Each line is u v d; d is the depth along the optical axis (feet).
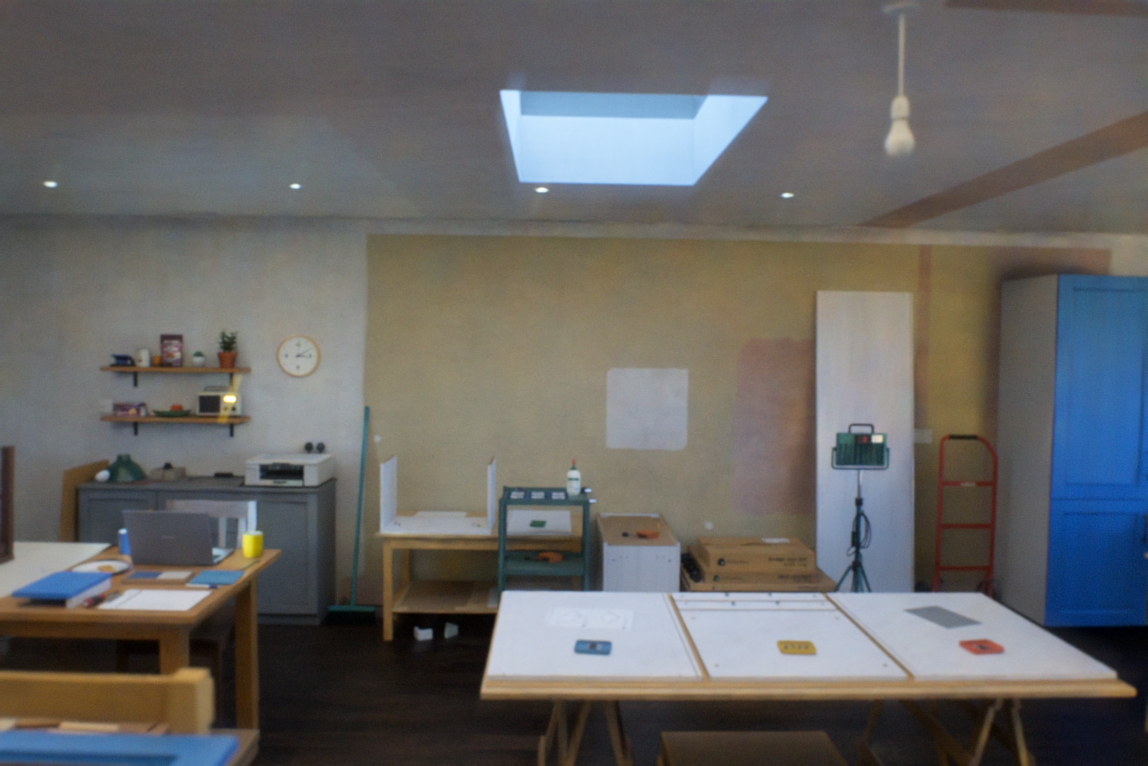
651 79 7.791
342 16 6.350
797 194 13.514
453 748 11.175
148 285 16.955
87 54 7.199
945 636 8.849
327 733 11.523
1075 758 10.983
